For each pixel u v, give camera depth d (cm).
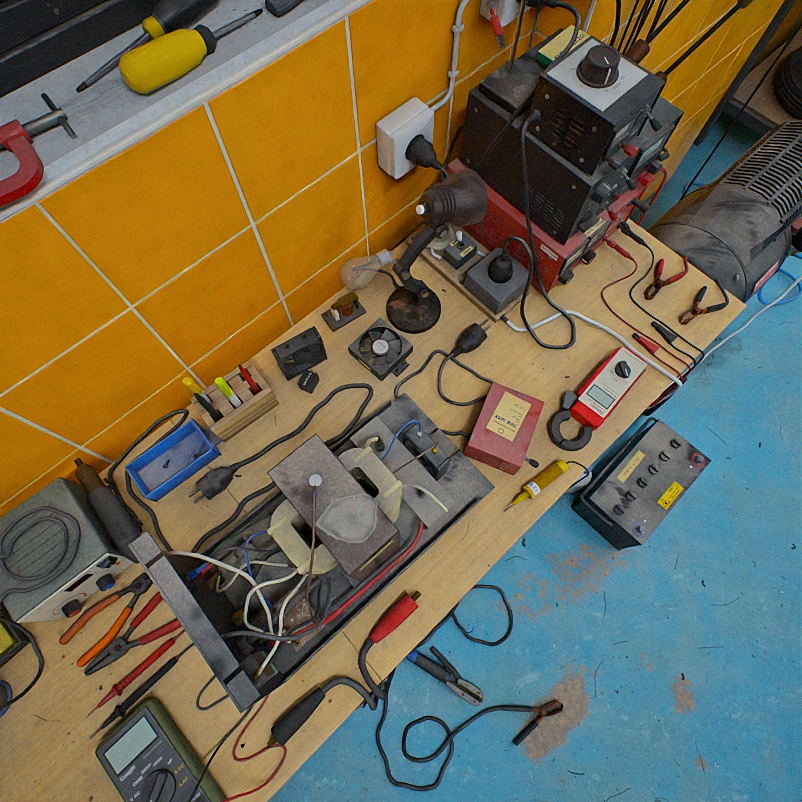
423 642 146.9
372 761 138.9
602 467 167.4
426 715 142.6
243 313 91.0
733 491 164.7
